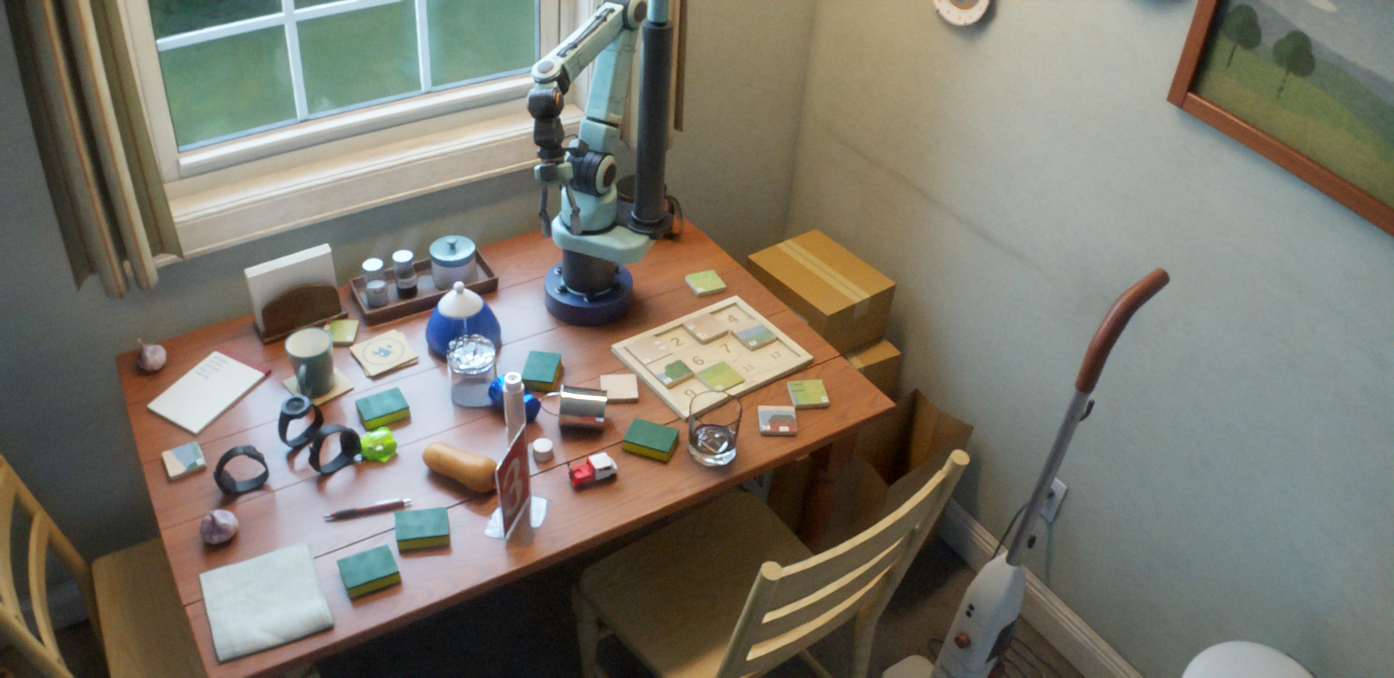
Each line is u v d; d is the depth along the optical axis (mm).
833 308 2232
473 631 2209
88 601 1734
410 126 2012
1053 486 2155
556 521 1536
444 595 1407
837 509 2308
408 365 1787
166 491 1499
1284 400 1613
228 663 1272
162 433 1597
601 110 1755
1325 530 1599
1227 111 1540
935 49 2076
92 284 1719
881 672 2206
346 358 1790
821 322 2235
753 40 2307
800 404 1774
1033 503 1667
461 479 1546
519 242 2121
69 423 1835
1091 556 2120
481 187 2117
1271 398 1635
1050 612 2262
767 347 1901
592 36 1647
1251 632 1791
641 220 1843
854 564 1400
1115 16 1681
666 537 1911
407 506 1531
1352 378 1488
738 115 2414
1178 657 1972
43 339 1712
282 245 1918
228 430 1620
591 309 1893
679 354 1865
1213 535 1820
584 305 1891
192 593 1355
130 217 1537
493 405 1727
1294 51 1410
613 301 1907
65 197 1546
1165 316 1786
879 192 2371
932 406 2343
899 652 2252
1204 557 1852
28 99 1399
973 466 2374
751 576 1852
